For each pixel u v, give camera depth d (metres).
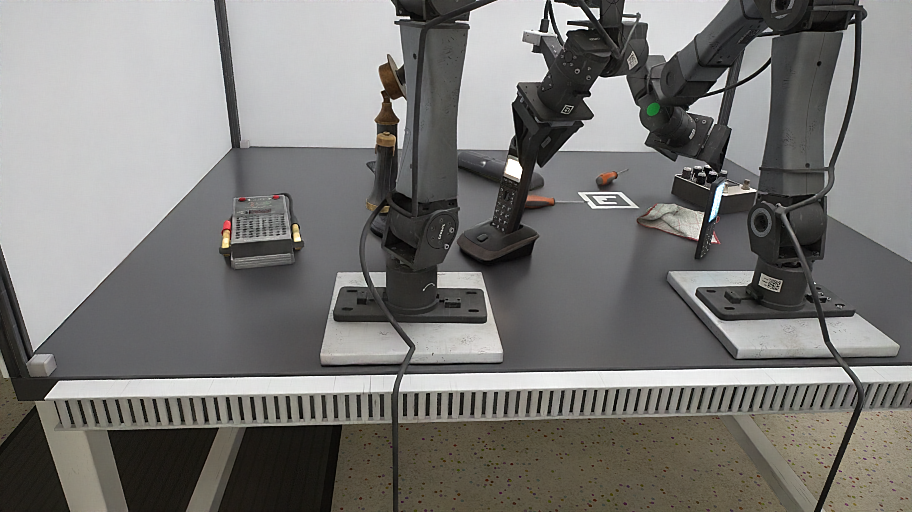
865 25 1.099
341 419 0.660
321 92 1.468
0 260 0.597
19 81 0.659
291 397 0.642
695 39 0.888
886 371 0.713
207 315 0.770
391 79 0.934
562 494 1.493
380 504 1.445
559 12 1.432
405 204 0.715
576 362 0.703
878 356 0.735
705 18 1.464
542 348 0.727
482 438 1.665
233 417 0.647
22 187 0.663
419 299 0.734
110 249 0.865
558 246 1.008
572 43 0.770
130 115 0.930
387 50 1.439
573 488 1.512
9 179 0.641
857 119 1.119
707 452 1.645
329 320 0.738
